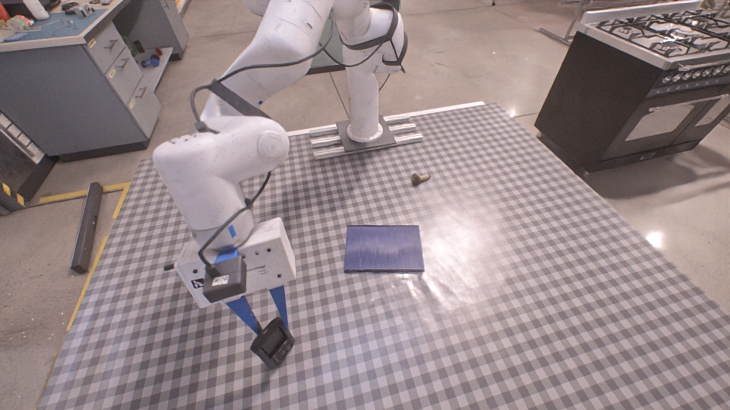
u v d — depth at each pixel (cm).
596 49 176.7
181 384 54.3
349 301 64.7
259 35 40.4
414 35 406.8
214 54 370.3
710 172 212.2
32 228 185.1
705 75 159.0
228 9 501.9
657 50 155.4
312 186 89.2
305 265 70.9
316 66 319.4
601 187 203.3
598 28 177.2
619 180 207.8
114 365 56.6
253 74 43.7
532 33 406.4
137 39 331.9
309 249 74.0
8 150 193.8
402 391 53.2
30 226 186.2
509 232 76.7
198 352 58.0
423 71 330.0
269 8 41.5
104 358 57.5
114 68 205.9
